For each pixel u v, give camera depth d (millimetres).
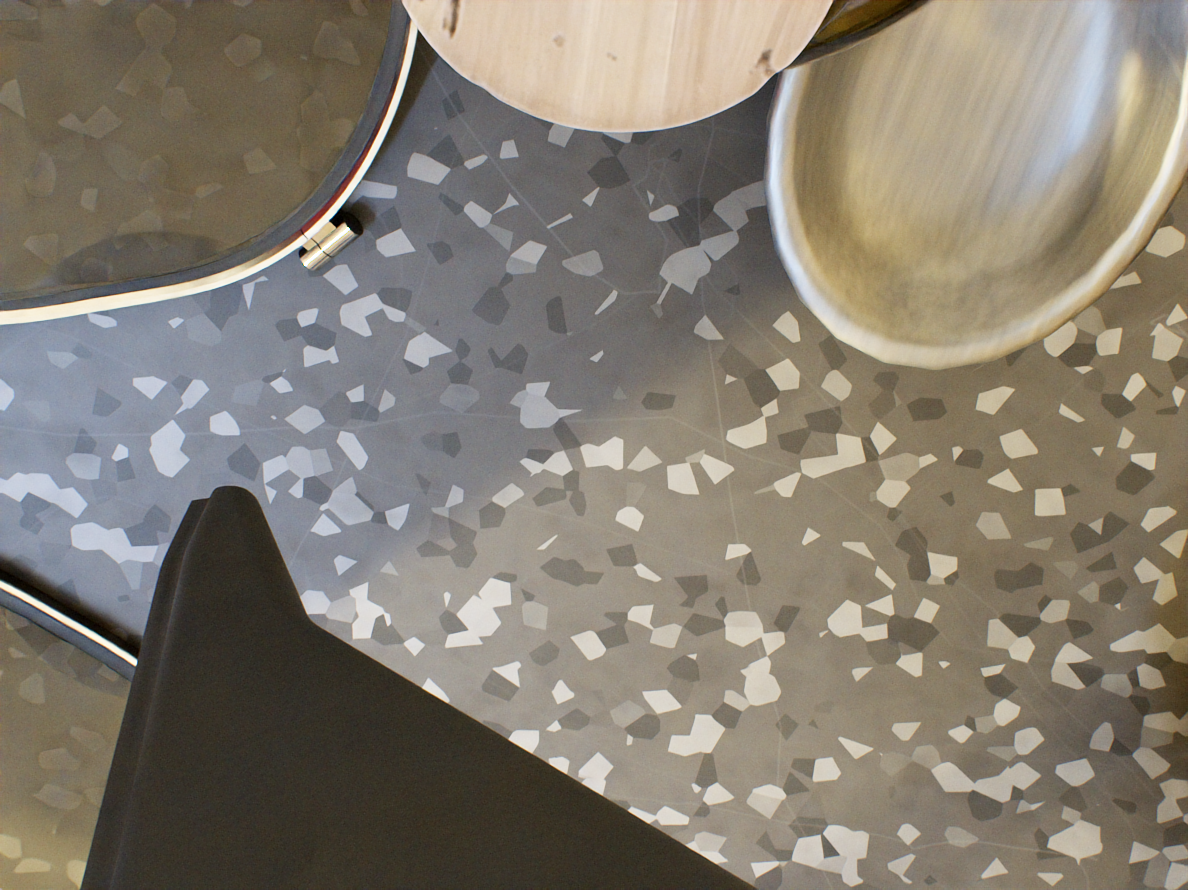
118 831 100
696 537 224
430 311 216
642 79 99
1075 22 200
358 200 212
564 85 99
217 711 110
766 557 224
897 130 204
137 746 109
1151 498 220
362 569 227
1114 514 221
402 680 111
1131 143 200
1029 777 232
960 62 202
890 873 237
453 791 97
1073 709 229
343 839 94
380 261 215
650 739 233
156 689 115
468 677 231
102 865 97
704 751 233
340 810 97
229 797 100
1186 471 219
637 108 99
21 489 226
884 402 217
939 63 202
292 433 222
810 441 219
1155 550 222
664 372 217
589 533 224
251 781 101
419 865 91
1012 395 217
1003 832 235
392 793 98
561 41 98
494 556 226
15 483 225
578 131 209
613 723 232
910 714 230
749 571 225
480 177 211
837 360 216
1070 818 234
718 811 236
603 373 218
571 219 212
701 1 97
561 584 227
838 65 200
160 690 114
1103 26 199
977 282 206
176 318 218
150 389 221
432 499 224
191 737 107
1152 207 199
